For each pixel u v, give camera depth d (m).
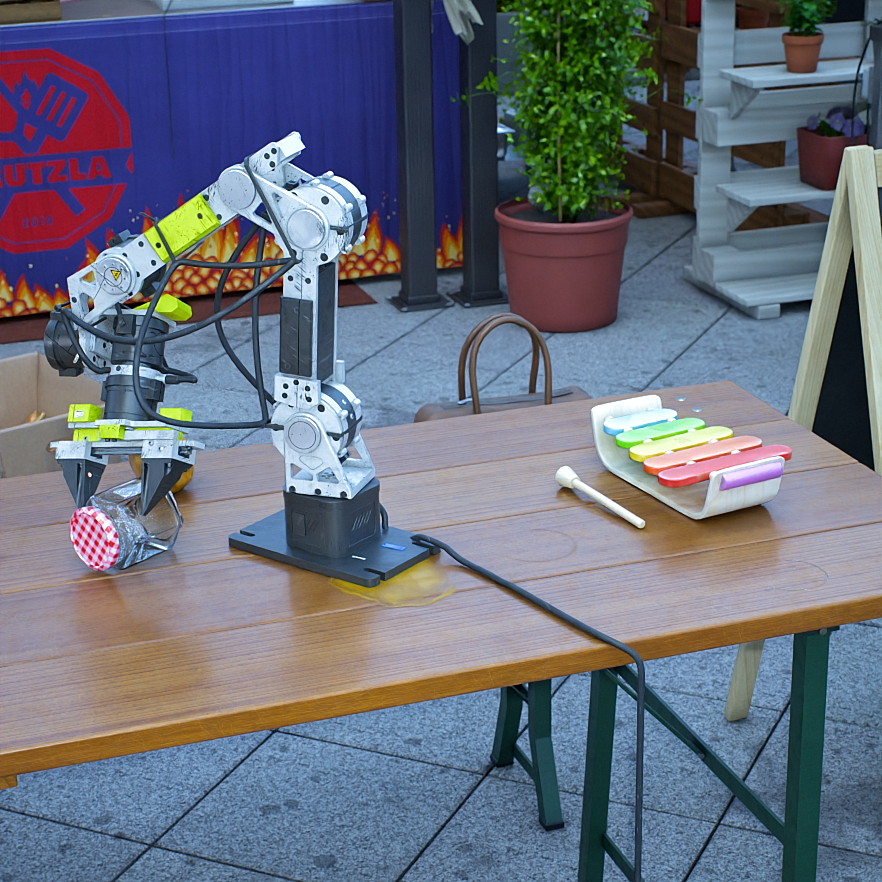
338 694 1.819
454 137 5.984
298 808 3.095
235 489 2.317
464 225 5.807
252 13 5.655
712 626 1.939
